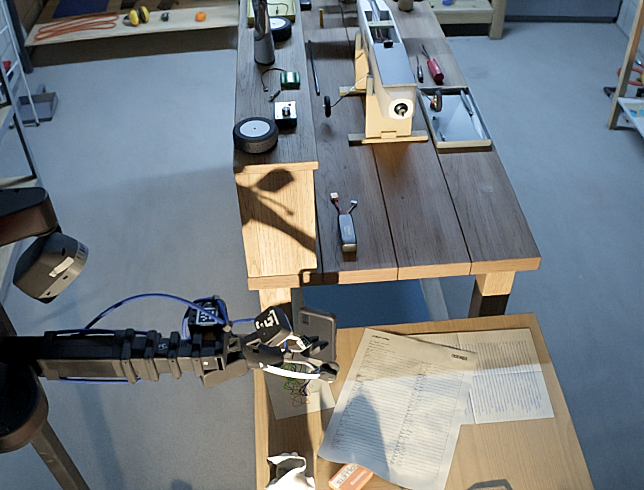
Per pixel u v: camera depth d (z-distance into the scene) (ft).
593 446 7.074
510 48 13.194
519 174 10.361
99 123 11.476
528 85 12.202
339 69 6.878
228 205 9.904
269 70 4.981
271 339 3.577
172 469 6.965
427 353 4.947
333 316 4.549
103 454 7.073
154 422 7.371
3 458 6.991
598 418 7.321
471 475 4.256
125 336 3.142
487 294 5.371
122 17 12.976
